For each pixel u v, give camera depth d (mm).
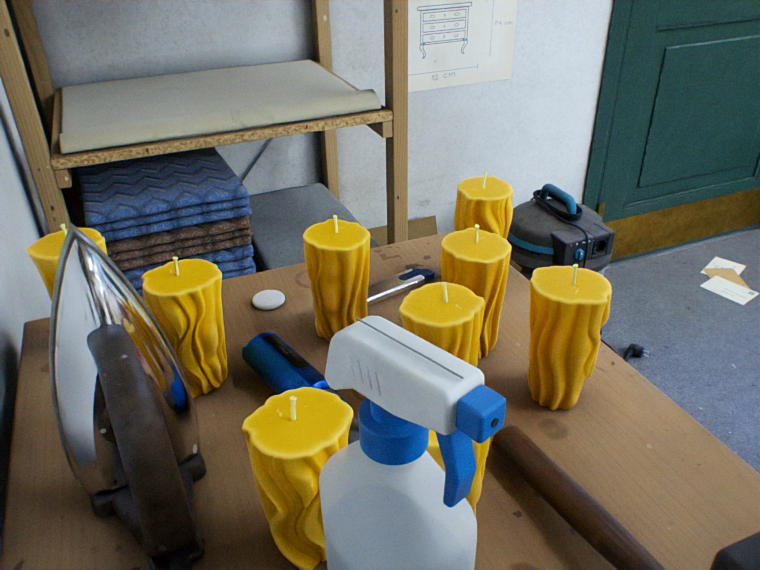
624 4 1980
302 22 1655
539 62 1977
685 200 2526
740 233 2740
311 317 768
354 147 1878
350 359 297
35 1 1419
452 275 644
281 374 620
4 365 727
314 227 685
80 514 531
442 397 256
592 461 568
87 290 445
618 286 2407
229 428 612
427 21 1778
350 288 673
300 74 1540
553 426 606
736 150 2508
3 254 849
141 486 421
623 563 448
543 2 1886
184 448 533
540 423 609
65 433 499
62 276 462
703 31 2179
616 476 553
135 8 1498
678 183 2484
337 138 1844
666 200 2485
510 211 761
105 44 1510
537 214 1895
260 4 1597
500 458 573
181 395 520
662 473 555
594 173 2261
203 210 1280
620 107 2183
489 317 672
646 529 507
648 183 2411
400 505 310
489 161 2082
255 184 1816
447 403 255
